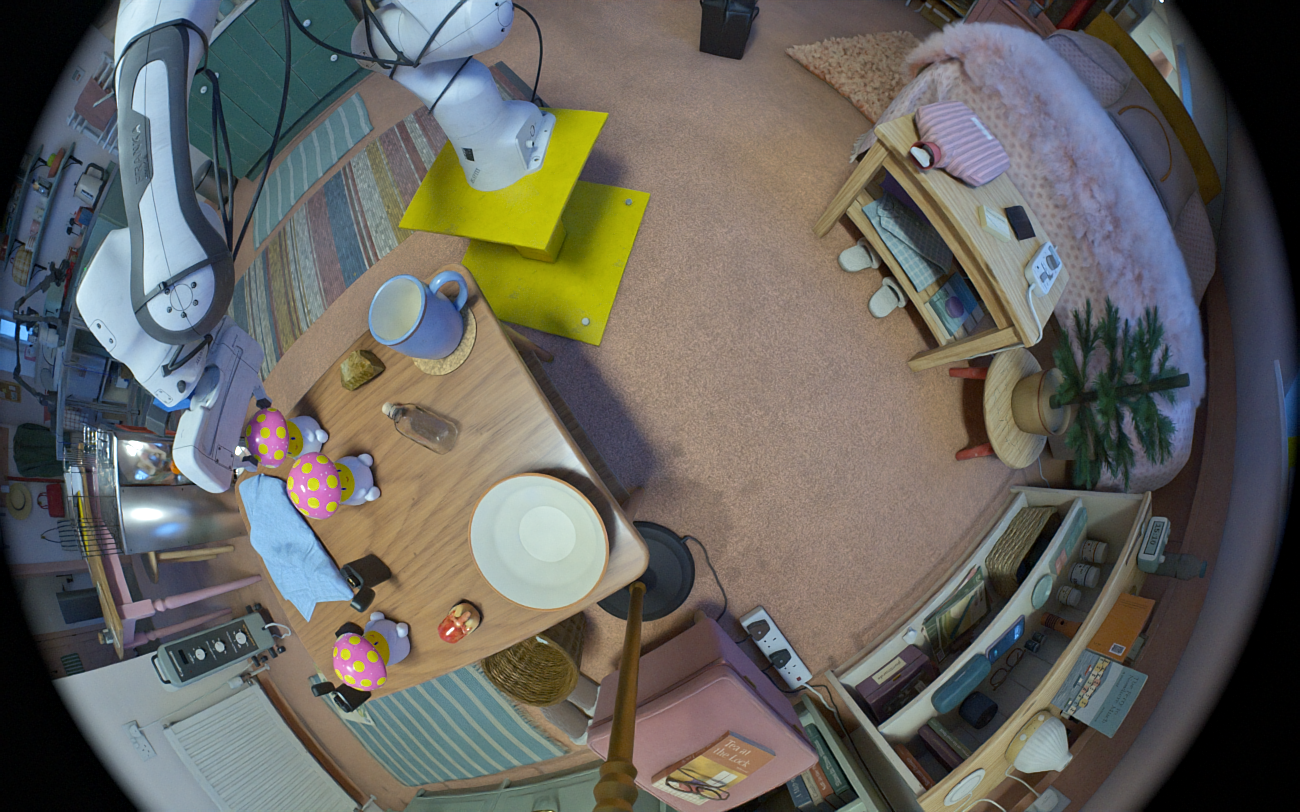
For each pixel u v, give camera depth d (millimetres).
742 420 911
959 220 504
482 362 415
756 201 990
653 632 846
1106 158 271
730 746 454
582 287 955
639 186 1005
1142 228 248
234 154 894
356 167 1074
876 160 609
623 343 945
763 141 1021
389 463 402
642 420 919
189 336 143
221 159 843
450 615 349
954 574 789
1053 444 796
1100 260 378
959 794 223
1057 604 493
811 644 822
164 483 392
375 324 330
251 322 1008
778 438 903
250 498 378
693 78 1070
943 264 764
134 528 260
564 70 1095
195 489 500
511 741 786
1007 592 660
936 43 449
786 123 1032
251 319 1010
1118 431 335
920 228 795
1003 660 488
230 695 526
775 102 1048
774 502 882
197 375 196
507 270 969
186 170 92
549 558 377
